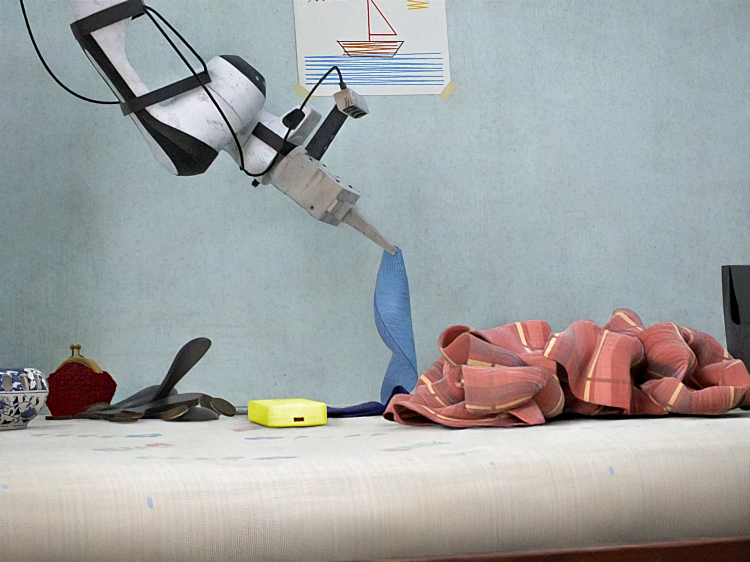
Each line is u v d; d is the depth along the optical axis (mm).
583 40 3286
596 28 3298
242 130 2474
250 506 1432
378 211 3106
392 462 1512
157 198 2951
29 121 2874
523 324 1972
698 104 3377
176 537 1402
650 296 3314
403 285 2448
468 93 3187
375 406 2258
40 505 1369
